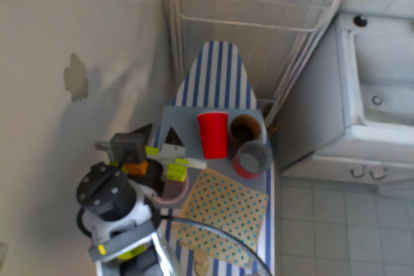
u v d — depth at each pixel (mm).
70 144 387
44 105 316
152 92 922
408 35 900
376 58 1011
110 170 319
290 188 1566
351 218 1523
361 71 1095
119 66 564
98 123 481
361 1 881
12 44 257
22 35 269
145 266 304
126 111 643
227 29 1075
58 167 360
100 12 446
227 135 676
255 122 673
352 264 1442
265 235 647
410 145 782
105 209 286
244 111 755
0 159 255
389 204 1560
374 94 1125
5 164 262
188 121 738
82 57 398
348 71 841
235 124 708
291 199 1545
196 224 321
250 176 622
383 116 1094
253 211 660
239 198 669
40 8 293
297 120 1248
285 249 1453
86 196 295
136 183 358
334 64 927
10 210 275
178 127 731
